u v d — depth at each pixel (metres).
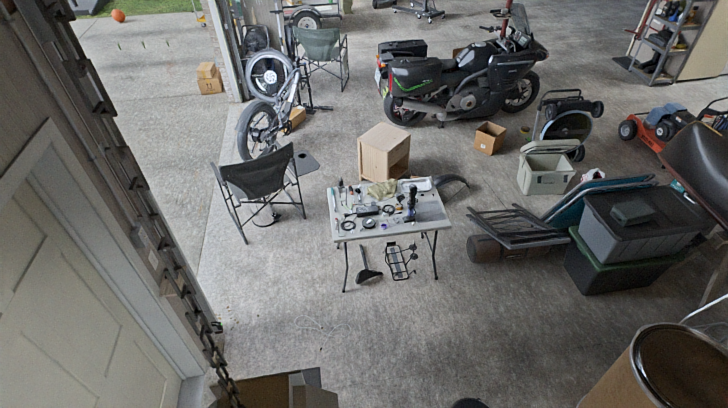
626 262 3.142
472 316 3.309
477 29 7.833
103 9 8.990
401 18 8.330
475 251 3.556
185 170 4.765
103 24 8.329
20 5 1.515
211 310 3.017
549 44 7.264
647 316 3.286
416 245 3.871
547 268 3.651
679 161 3.598
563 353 3.069
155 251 2.414
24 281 1.585
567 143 4.012
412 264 3.706
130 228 2.147
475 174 4.633
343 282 3.572
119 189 2.082
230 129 5.391
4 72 1.400
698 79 6.220
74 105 1.773
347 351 3.106
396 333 3.209
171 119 5.596
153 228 2.422
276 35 6.133
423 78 4.442
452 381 2.928
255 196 3.633
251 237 3.977
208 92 6.078
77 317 1.897
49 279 1.743
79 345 1.888
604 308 3.345
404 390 2.887
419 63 4.474
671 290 3.462
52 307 1.741
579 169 4.671
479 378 2.941
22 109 1.465
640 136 4.885
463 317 3.304
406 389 2.892
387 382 2.930
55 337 1.718
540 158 4.374
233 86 5.711
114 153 0.203
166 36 7.804
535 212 4.172
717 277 3.150
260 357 3.081
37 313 1.651
